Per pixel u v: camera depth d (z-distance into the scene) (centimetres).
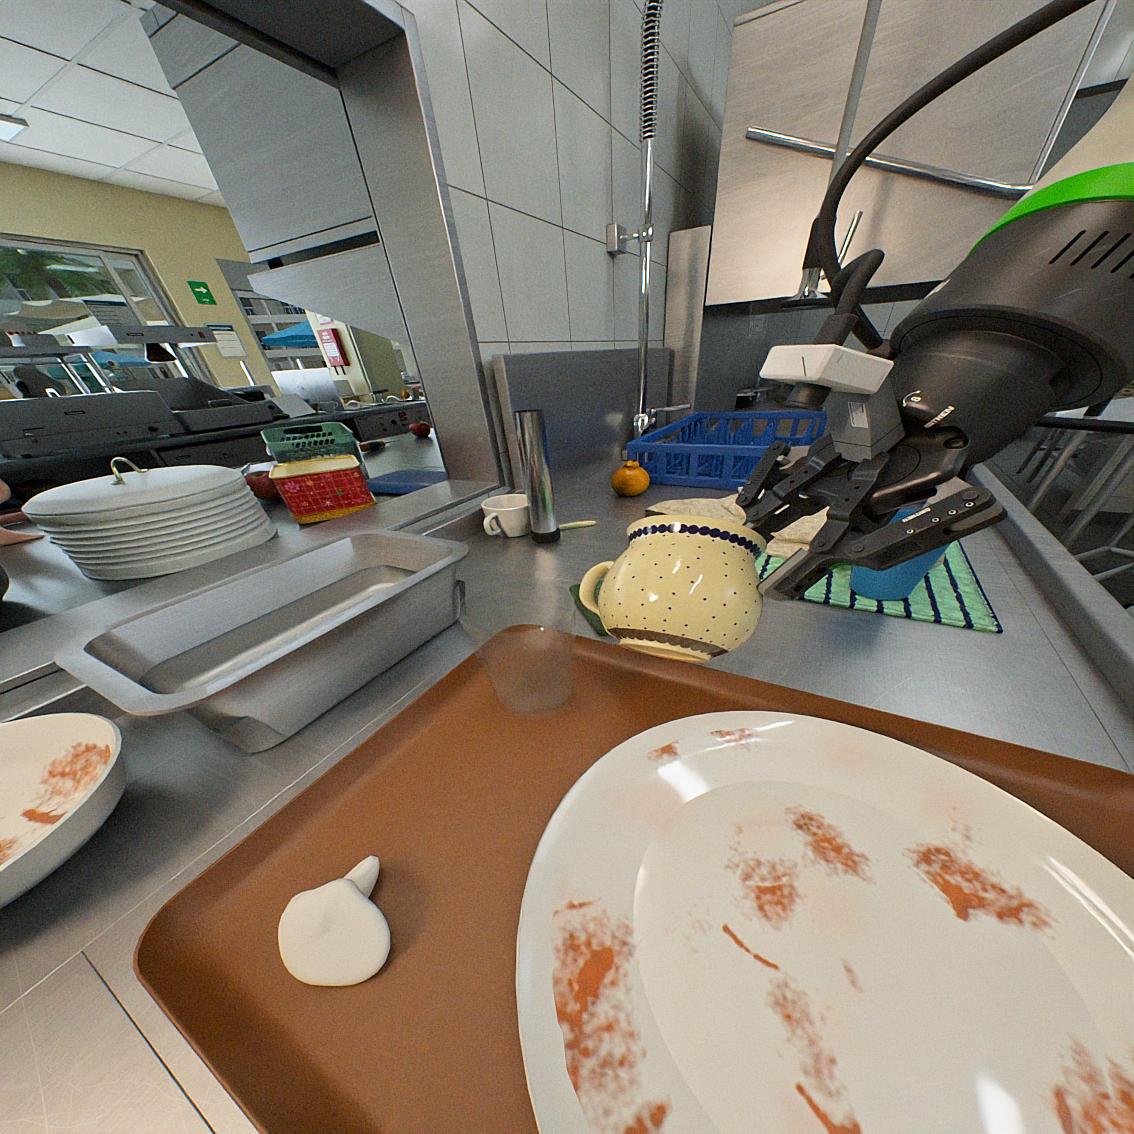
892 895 19.7
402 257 57.3
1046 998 16.4
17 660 33.6
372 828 24.8
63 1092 16.3
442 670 37.5
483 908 20.8
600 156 74.9
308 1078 16.0
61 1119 15.7
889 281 93.1
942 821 22.2
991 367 18.5
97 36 178.7
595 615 42.5
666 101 88.7
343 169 63.2
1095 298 16.3
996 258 18.3
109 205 311.7
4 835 25.5
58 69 196.2
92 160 276.3
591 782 24.5
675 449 80.1
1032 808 21.5
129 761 30.5
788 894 19.9
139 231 327.4
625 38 72.3
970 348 18.9
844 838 22.1
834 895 19.8
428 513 62.2
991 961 17.4
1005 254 18.1
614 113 75.1
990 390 18.7
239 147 68.3
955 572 46.9
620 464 103.8
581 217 74.8
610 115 74.3
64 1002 18.7
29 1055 17.2
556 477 83.0
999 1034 15.6
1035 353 18.0
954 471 19.7
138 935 20.8
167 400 235.3
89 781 27.7
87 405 170.5
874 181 85.7
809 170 88.6
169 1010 16.8
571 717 31.5
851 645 37.3
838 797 24.0
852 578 43.9
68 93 212.5
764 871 20.9
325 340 339.8
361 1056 16.5
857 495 21.7
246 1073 15.5
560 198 68.9
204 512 53.9
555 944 18.0
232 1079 15.2
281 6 39.1
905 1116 14.1
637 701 32.6
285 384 279.3
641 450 83.2
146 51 189.0
